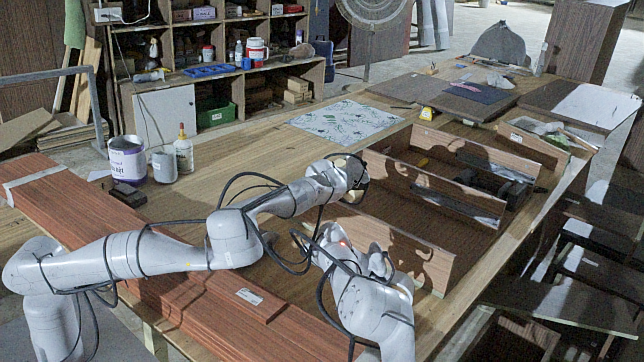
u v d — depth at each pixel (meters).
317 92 4.912
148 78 3.629
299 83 4.733
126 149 1.744
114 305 0.973
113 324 1.222
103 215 1.530
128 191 1.705
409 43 7.698
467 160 2.119
